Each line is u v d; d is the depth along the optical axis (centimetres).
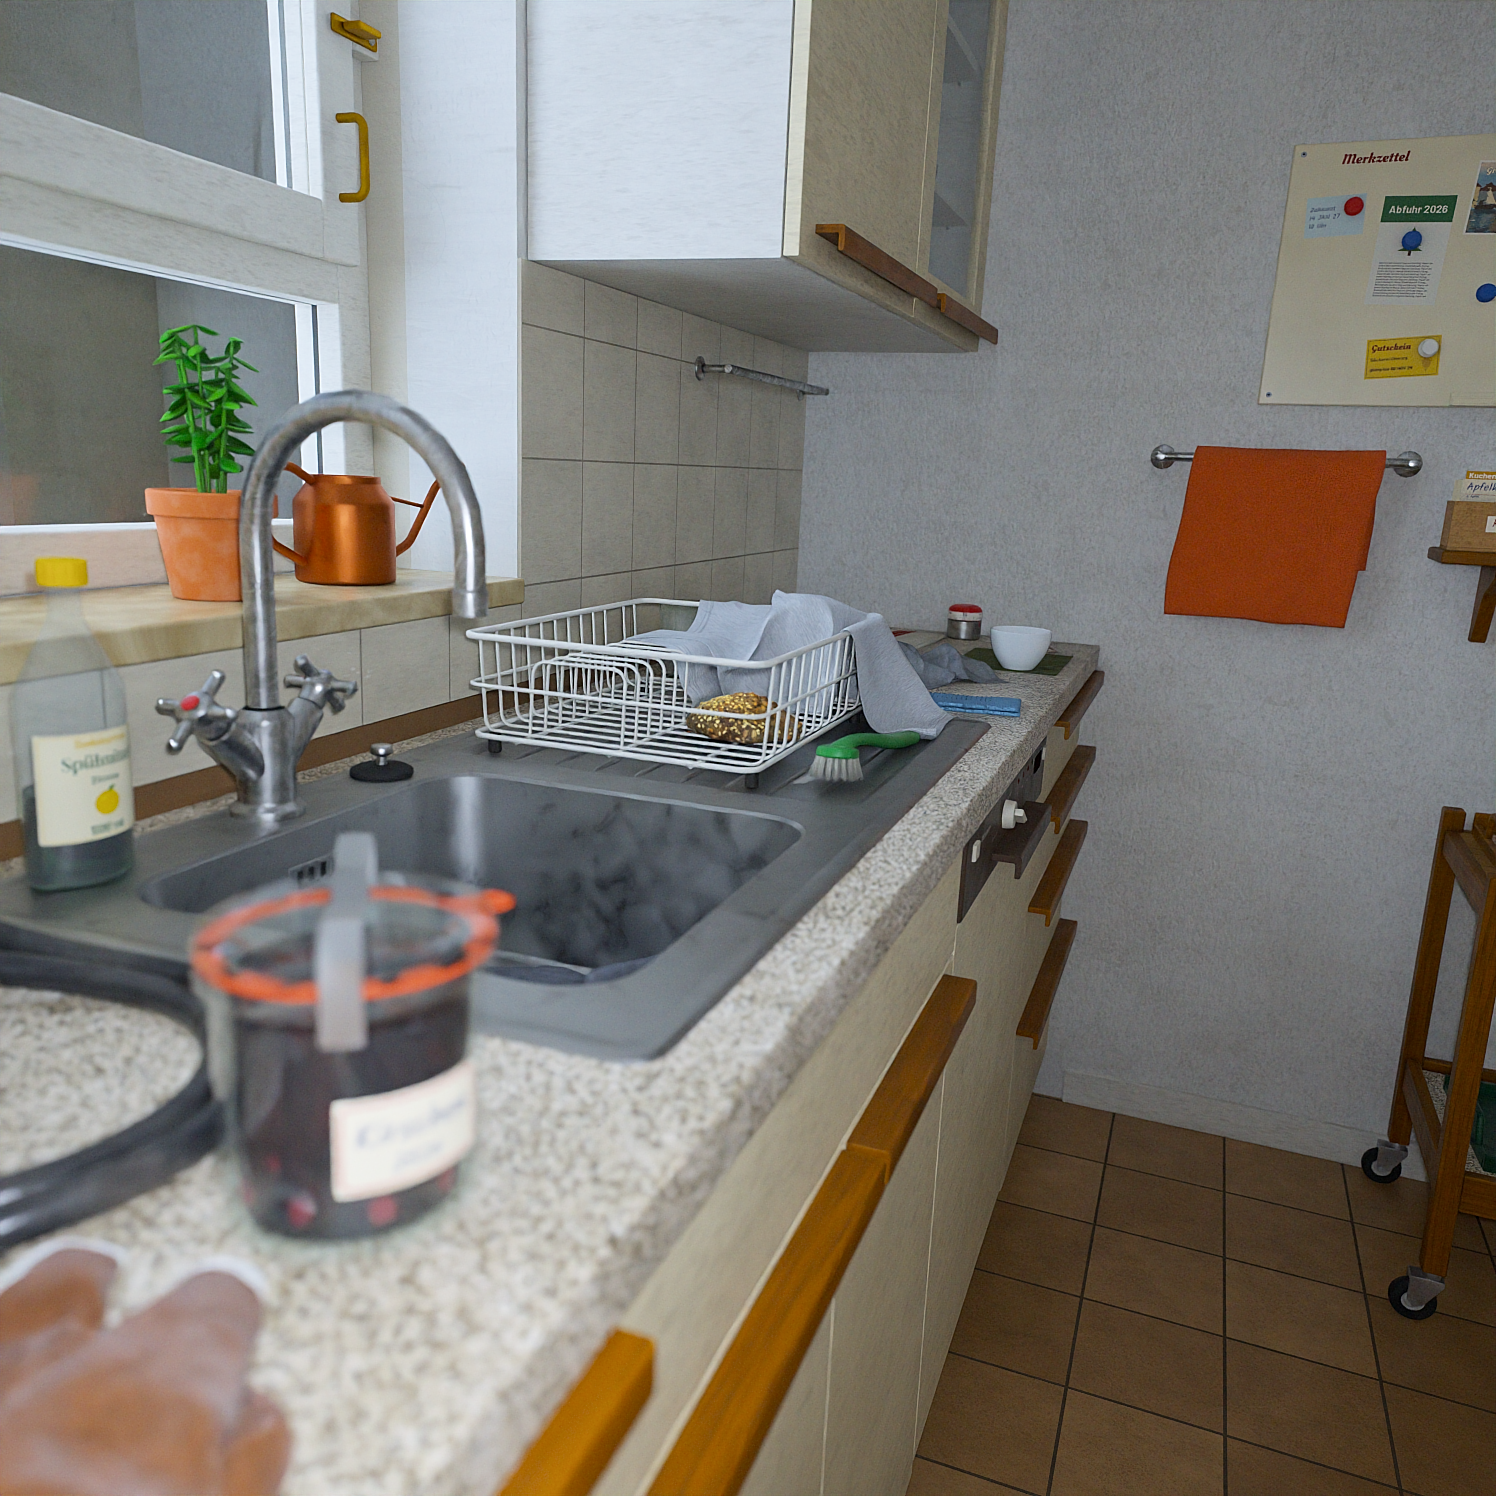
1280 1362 176.9
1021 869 141.1
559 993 68.8
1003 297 222.5
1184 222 210.3
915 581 237.9
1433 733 211.7
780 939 78.6
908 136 165.3
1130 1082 240.6
